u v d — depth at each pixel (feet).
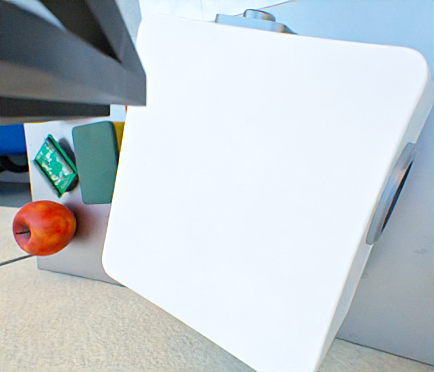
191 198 0.703
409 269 1.012
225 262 0.681
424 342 1.021
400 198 1.000
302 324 0.618
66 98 0.273
